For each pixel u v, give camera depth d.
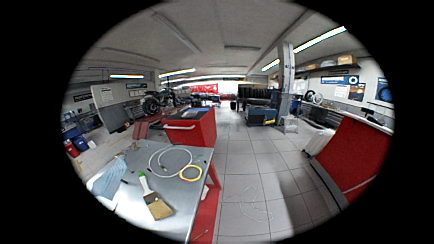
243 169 1.007
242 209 0.425
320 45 0.874
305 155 1.100
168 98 2.654
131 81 3.904
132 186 0.117
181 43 1.523
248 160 1.178
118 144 1.201
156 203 0.089
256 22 0.723
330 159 0.561
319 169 0.656
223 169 1.016
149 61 2.199
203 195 0.448
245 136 1.890
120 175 0.135
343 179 0.266
